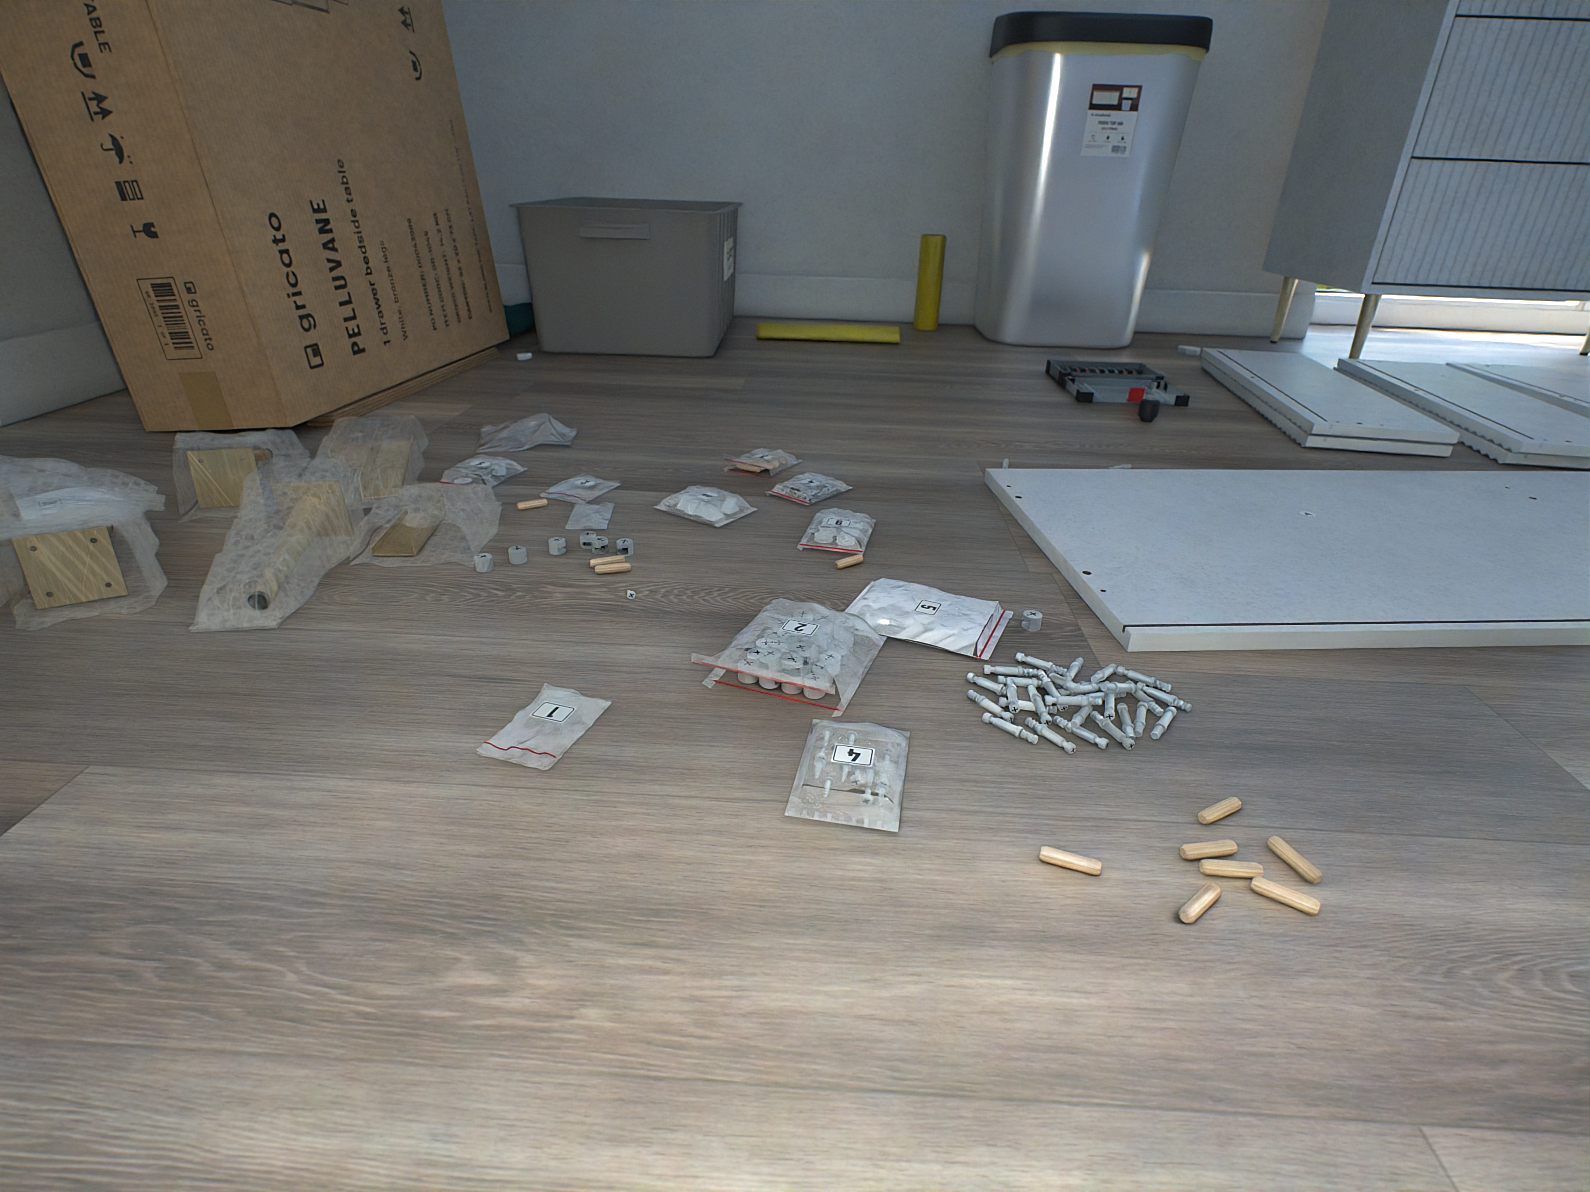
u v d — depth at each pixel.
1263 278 1.985
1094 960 0.390
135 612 0.652
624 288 1.531
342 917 0.398
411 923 0.396
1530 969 0.393
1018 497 0.910
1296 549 0.799
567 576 0.734
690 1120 0.319
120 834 0.441
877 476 1.003
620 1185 0.297
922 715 0.562
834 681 0.596
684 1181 0.299
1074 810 0.482
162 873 0.419
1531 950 0.403
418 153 1.306
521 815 0.464
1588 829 0.482
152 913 0.397
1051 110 1.603
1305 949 0.399
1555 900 0.432
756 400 1.314
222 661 0.594
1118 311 1.773
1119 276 1.738
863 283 2.012
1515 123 1.440
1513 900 0.431
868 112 1.870
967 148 1.893
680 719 0.549
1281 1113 0.328
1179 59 1.559
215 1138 0.307
